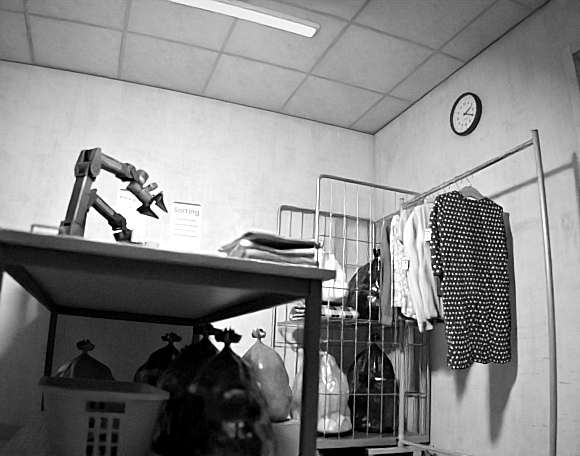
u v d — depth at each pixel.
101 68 3.238
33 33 2.827
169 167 3.387
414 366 3.150
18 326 2.813
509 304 2.367
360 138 4.033
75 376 2.196
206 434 1.413
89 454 1.353
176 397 1.865
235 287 1.392
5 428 2.646
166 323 3.074
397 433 2.923
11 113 3.056
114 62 3.169
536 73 2.438
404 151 3.614
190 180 3.423
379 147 3.978
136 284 1.782
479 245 2.373
